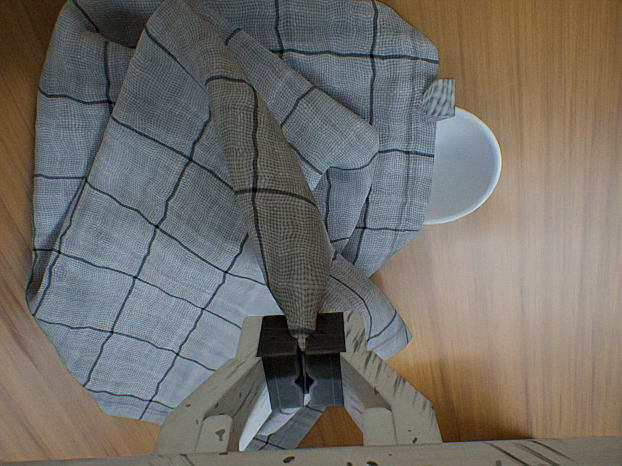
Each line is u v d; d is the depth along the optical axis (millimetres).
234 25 165
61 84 167
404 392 92
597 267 226
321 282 117
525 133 196
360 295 156
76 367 225
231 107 132
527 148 199
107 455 267
